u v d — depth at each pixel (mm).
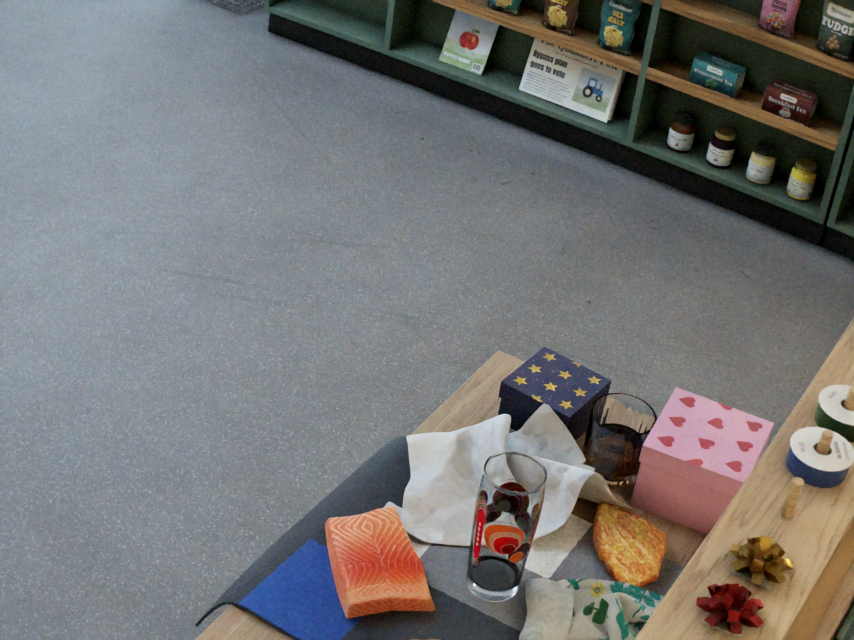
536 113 4590
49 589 2915
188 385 3475
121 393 3424
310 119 4532
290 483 3252
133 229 3960
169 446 3300
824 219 4201
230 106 4545
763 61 4232
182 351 3573
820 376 1689
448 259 4011
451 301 3860
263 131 4444
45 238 3883
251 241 3976
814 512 1501
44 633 2822
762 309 3992
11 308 3628
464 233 4121
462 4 4504
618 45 4356
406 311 3803
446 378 3605
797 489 1467
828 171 4279
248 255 3923
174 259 3871
